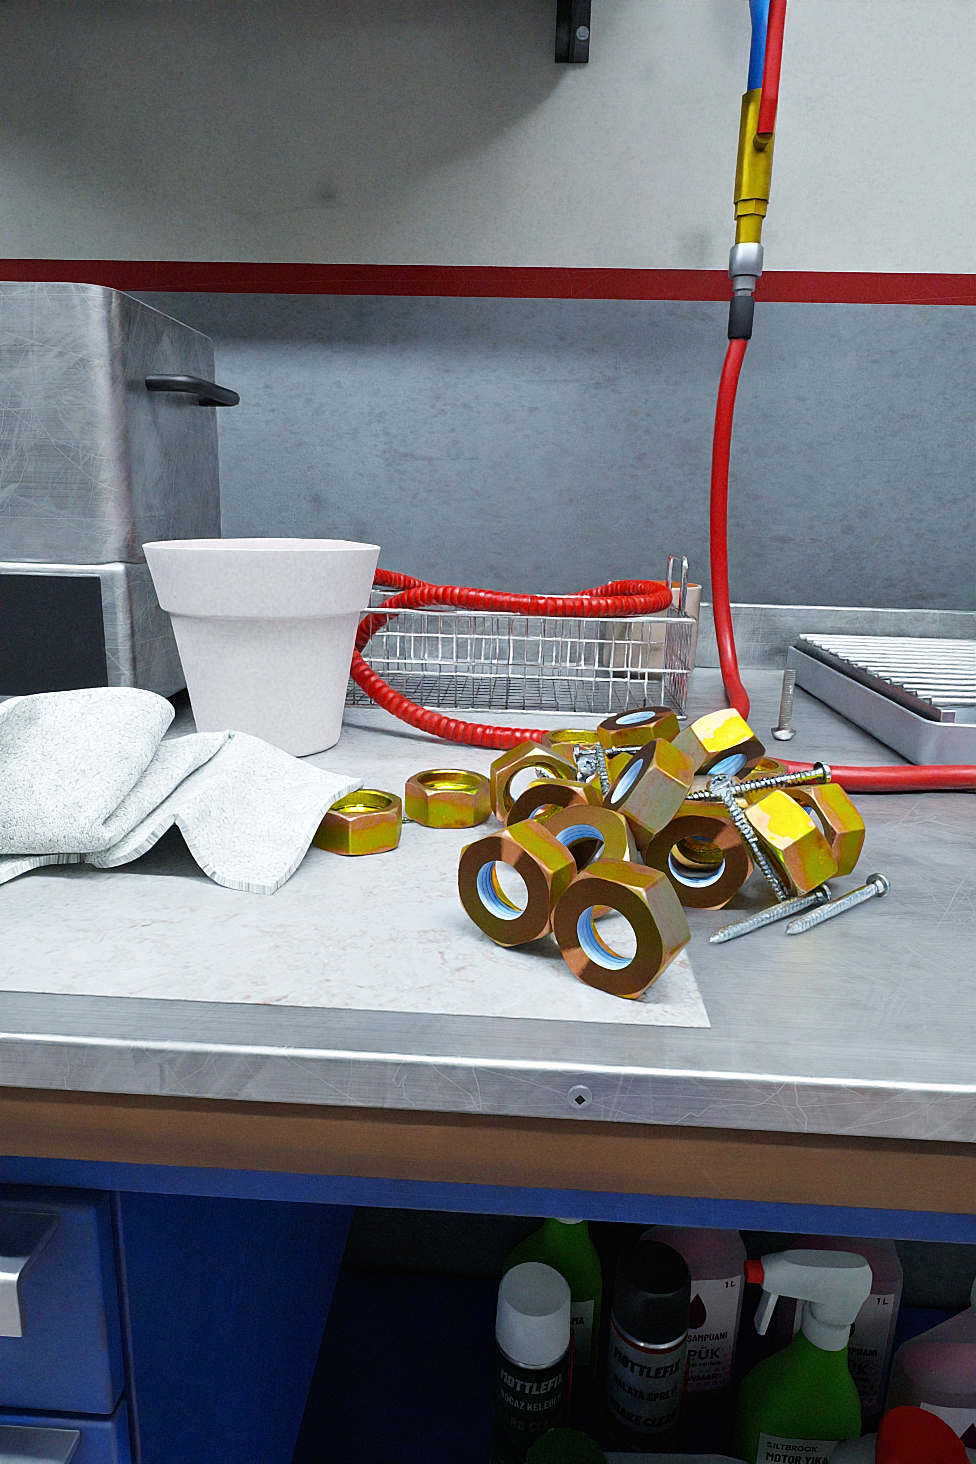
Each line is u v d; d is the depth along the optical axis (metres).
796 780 0.359
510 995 0.274
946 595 0.841
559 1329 0.764
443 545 0.855
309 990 0.273
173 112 0.780
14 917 0.315
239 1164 0.255
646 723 0.443
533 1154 0.249
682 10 0.742
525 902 0.338
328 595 0.485
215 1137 0.253
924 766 0.486
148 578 0.566
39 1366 0.313
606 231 0.784
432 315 0.807
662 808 0.327
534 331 0.806
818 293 0.787
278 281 0.807
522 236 0.788
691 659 0.780
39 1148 0.257
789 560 0.841
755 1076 0.239
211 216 0.798
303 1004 0.266
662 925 0.264
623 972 0.271
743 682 0.785
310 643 0.494
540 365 0.812
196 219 0.799
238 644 0.482
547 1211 0.293
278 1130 0.252
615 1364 0.772
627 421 0.820
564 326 0.804
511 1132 0.248
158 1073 0.247
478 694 0.688
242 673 0.489
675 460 0.826
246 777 0.389
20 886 0.340
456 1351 0.944
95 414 0.515
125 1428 0.328
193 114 0.779
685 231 0.781
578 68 0.756
